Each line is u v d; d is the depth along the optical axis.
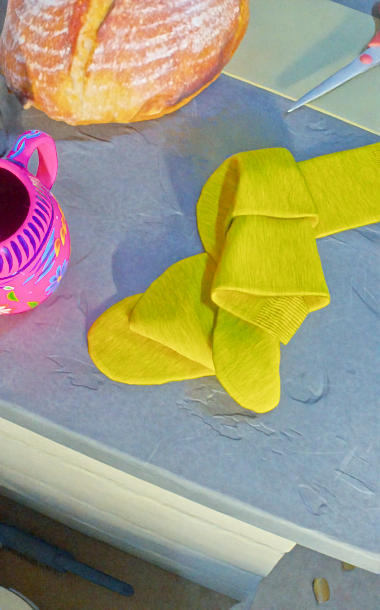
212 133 0.607
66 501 0.936
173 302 0.525
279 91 0.626
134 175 0.588
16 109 0.621
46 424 0.496
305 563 1.278
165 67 0.563
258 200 0.554
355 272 0.547
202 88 0.601
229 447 0.487
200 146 0.600
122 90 0.567
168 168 0.591
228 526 0.634
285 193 0.563
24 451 0.719
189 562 1.003
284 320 0.515
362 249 0.556
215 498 0.475
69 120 0.587
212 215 0.567
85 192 0.581
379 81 0.632
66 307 0.535
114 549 1.291
